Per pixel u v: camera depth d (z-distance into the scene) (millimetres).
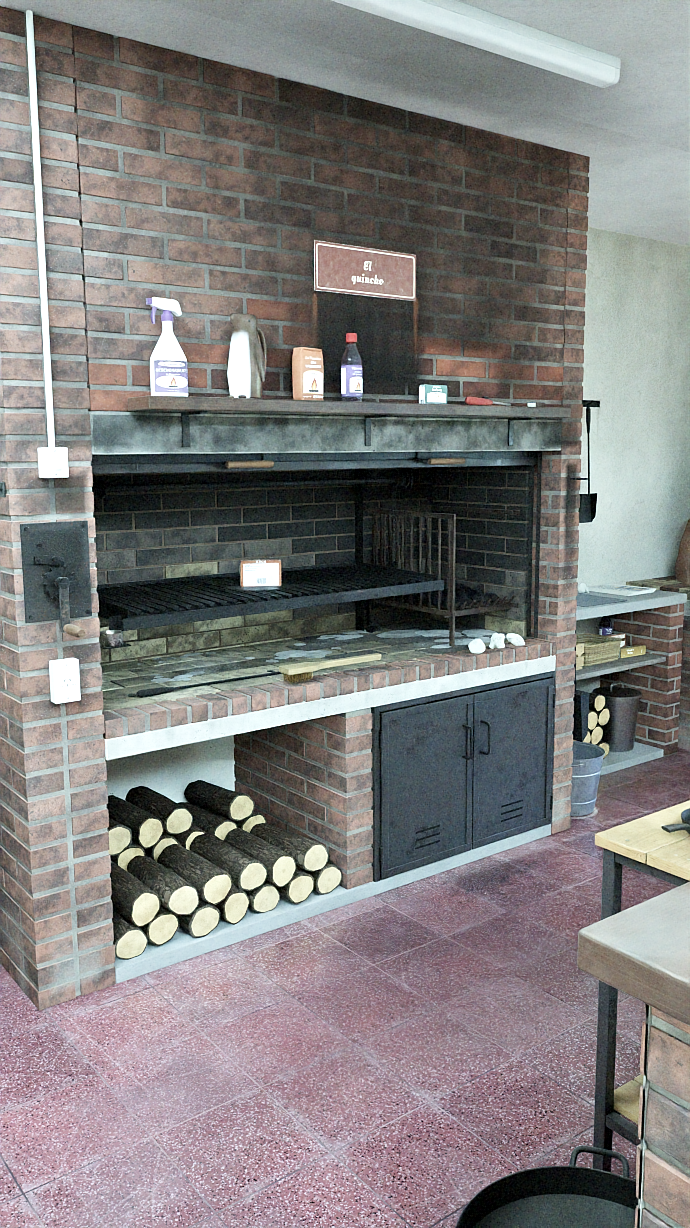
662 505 5670
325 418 3239
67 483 2748
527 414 3600
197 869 3287
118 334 2791
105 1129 2380
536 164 3673
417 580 3828
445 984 3015
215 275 2944
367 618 4371
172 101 2805
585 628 5393
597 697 4956
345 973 3082
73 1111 2446
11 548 2683
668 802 4551
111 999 2946
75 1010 2889
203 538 3852
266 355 3028
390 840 3625
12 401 2635
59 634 2792
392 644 4014
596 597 5018
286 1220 2094
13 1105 2470
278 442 3143
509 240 3637
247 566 3612
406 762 3626
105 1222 2092
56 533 2740
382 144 3243
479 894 3624
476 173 3505
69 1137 2353
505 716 3912
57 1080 2568
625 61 2899
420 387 3391
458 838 3836
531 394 3793
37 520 2714
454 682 3733
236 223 2965
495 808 3941
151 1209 2127
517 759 3984
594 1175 1832
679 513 5775
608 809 4469
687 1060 968
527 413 3600
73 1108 2457
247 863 3316
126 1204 2142
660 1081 995
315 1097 2492
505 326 3670
